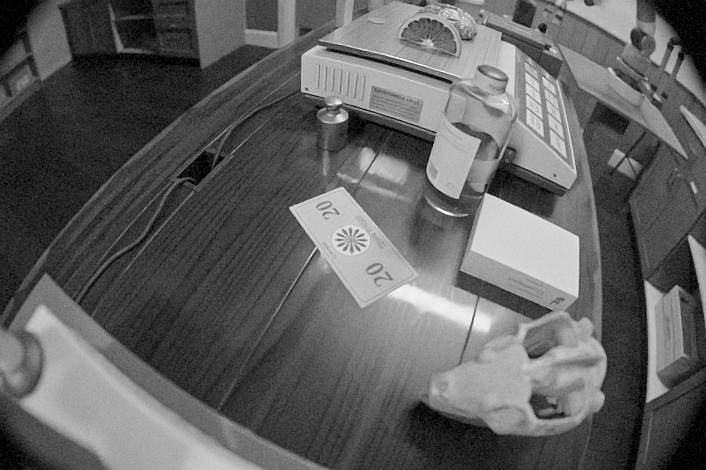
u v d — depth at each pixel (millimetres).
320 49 449
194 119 494
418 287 345
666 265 1249
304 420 261
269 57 640
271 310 319
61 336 110
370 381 286
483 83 292
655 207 1432
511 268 324
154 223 368
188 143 457
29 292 291
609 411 1082
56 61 2801
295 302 326
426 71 401
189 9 2068
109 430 92
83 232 352
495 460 242
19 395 86
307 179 424
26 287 294
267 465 145
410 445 253
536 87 484
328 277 345
